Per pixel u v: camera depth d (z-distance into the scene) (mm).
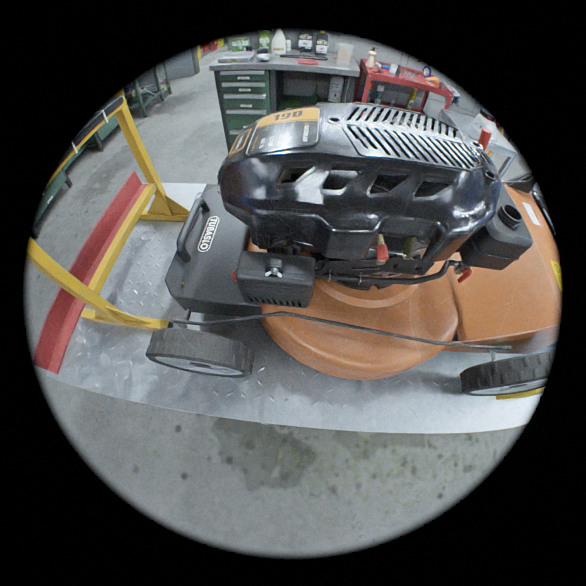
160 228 730
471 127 1257
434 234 282
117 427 1088
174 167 2093
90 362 523
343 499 986
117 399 1154
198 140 2328
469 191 260
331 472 1044
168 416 1134
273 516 944
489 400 509
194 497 965
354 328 411
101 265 475
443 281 495
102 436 1057
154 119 2608
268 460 1062
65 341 536
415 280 385
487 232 305
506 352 472
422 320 450
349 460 1070
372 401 510
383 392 519
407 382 530
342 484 1018
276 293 351
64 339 539
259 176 287
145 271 652
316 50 1428
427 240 370
